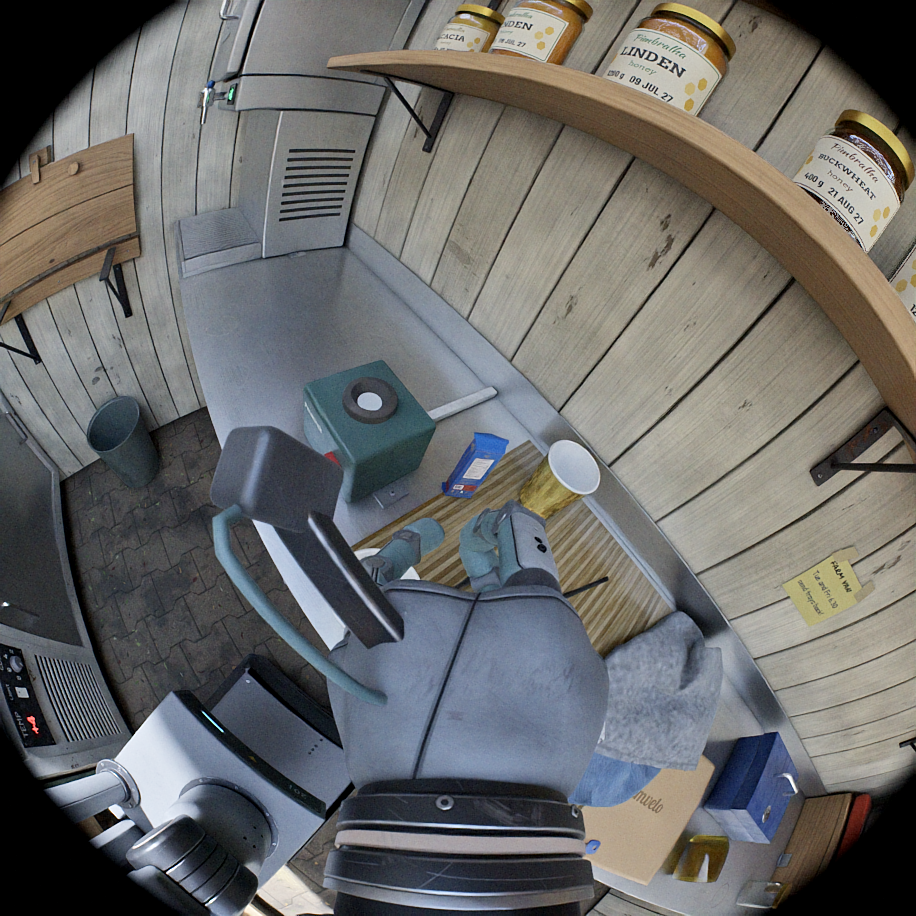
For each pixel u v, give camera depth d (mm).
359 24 225
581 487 444
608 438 464
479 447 351
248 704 586
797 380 247
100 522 767
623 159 272
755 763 259
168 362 915
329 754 593
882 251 111
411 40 306
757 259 229
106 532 767
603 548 480
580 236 364
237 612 895
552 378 491
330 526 70
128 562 771
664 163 200
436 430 491
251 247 544
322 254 661
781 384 264
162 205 500
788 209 92
